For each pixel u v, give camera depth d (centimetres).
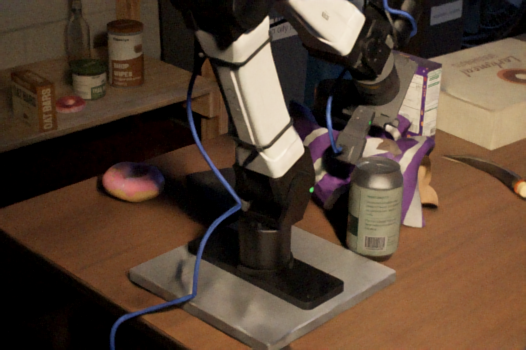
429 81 161.7
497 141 165.1
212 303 117.4
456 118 168.8
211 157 159.1
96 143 351.6
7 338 243.4
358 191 127.0
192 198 145.8
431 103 164.1
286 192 118.0
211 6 101.8
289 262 122.8
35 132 283.9
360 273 124.6
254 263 121.1
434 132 167.4
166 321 116.7
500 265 130.8
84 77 303.8
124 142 353.1
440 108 171.0
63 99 300.6
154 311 118.5
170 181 150.7
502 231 139.3
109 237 134.5
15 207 141.6
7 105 302.0
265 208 122.3
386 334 115.6
